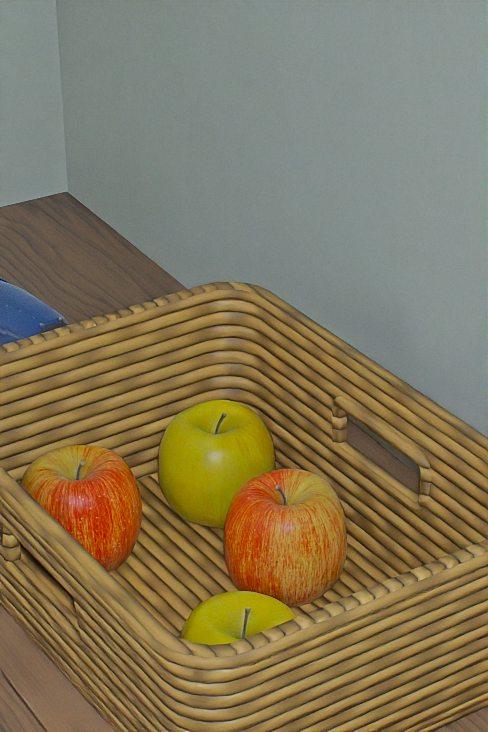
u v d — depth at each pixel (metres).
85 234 1.602
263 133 1.336
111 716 1.017
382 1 1.158
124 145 1.551
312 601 1.128
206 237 1.460
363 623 0.942
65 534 0.987
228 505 1.181
